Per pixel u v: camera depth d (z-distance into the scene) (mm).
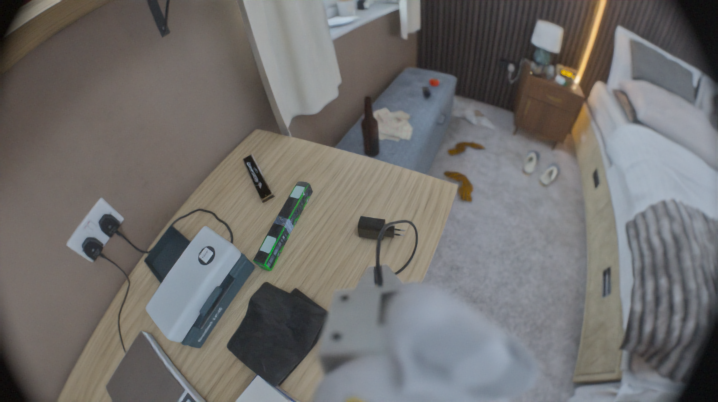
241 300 427
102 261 409
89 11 209
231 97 650
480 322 82
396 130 1128
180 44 436
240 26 560
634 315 384
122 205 443
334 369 115
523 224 1248
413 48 1857
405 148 1065
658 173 506
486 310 1008
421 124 1160
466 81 1934
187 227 549
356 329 138
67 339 304
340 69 1088
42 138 227
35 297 237
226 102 642
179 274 362
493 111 1923
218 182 631
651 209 487
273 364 330
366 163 606
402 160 1025
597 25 918
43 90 200
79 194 332
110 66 311
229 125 685
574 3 920
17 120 170
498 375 76
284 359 338
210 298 358
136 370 301
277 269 463
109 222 397
